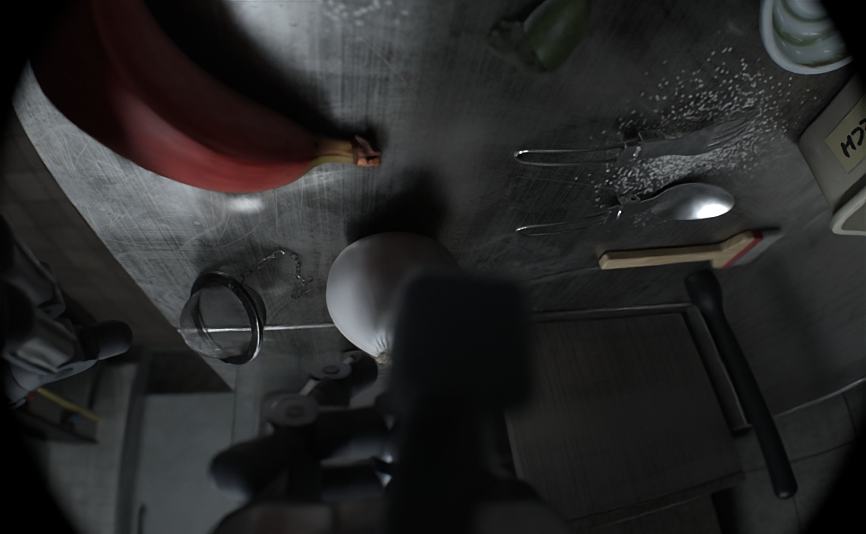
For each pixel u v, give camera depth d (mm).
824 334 317
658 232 307
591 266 341
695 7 150
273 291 302
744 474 384
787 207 302
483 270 320
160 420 2146
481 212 253
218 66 147
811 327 330
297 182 208
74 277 1555
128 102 109
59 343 111
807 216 321
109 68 101
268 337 374
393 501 59
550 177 233
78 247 1397
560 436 376
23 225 1234
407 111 180
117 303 1786
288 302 320
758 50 170
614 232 297
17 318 81
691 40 164
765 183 268
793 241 348
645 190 257
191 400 2245
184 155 130
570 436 377
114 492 1788
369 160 186
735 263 366
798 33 149
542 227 278
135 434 2025
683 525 378
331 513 78
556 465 360
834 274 308
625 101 191
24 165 1025
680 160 235
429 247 227
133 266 248
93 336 166
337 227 246
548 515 85
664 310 472
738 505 421
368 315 214
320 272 288
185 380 2296
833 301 309
